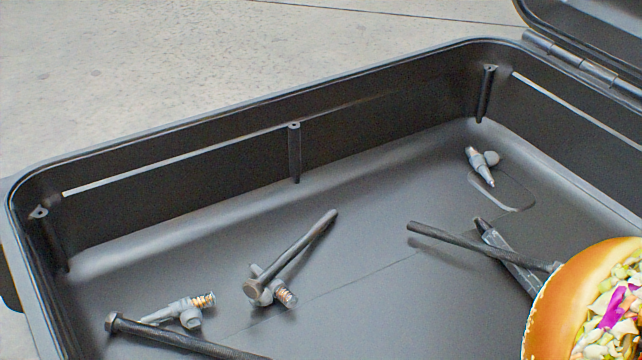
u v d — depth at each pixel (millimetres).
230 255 450
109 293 423
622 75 460
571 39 490
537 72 507
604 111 464
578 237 464
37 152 548
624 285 279
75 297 416
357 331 399
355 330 400
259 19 748
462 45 520
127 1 786
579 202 492
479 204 492
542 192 503
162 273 436
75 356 314
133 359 383
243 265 442
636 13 471
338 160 518
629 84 459
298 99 464
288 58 676
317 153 501
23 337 400
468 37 529
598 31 482
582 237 464
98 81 639
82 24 737
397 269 440
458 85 541
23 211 385
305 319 406
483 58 534
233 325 403
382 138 530
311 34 719
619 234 466
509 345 391
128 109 600
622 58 456
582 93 476
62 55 680
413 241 461
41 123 581
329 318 407
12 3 780
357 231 469
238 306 414
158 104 606
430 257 448
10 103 607
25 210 388
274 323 404
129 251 449
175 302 402
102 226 436
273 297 420
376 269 440
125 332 398
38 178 392
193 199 463
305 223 475
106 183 418
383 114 514
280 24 738
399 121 529
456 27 733
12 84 634
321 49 691
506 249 437
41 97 615
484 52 531
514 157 537
